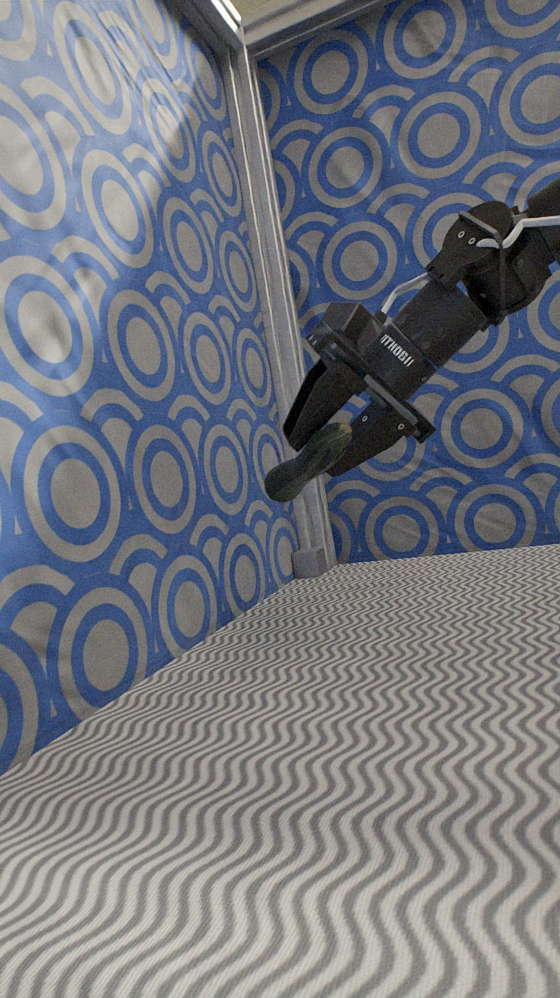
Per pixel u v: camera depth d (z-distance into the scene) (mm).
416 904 216
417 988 183
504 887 218
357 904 221
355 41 808
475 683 399
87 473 484
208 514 654
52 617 431
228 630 635
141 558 535
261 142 835
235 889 240
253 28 824
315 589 763
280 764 334
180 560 592
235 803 302
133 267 579
